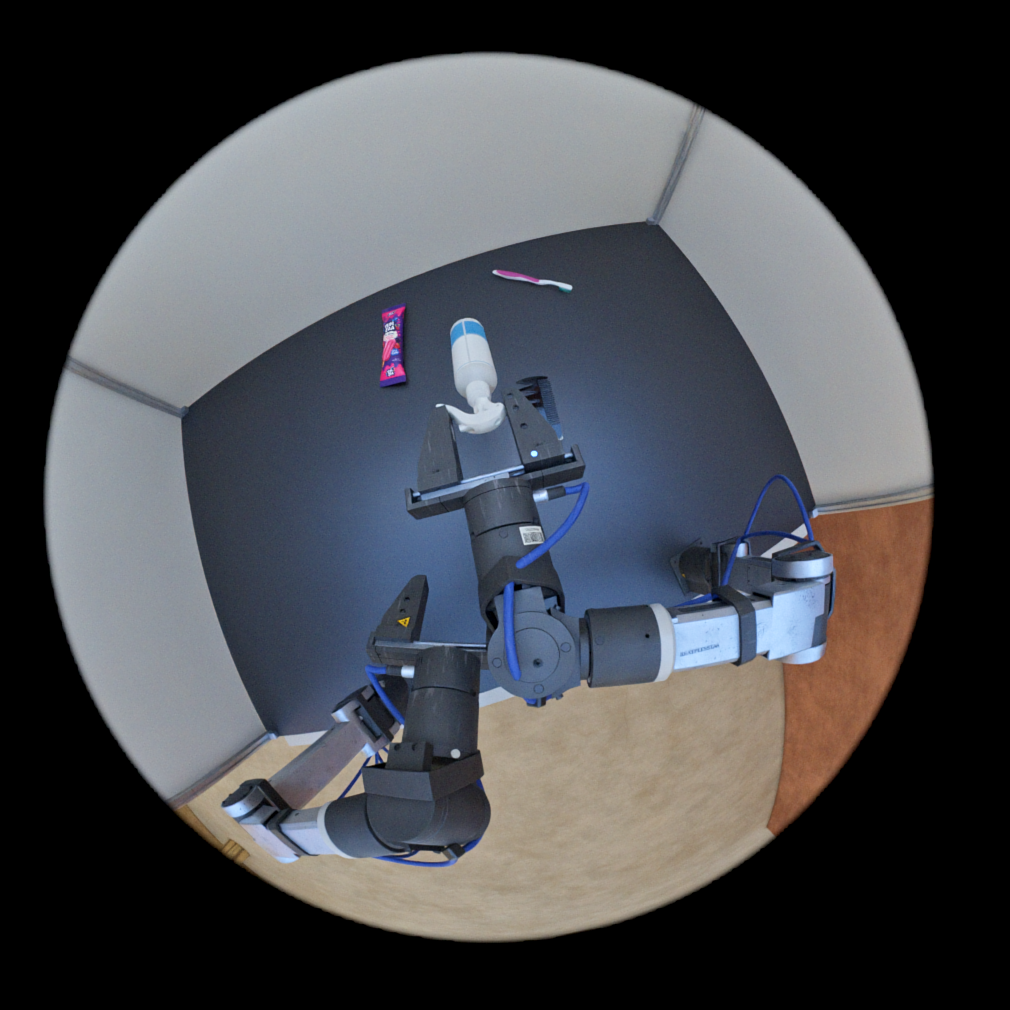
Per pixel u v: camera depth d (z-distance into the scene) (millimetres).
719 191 422
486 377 324
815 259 308
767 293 491
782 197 273
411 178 423
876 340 255
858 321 284
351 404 656
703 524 596
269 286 517
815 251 294
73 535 263
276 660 604
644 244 675
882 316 203
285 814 173
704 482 605
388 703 259
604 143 409
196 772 321
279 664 603
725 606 200
